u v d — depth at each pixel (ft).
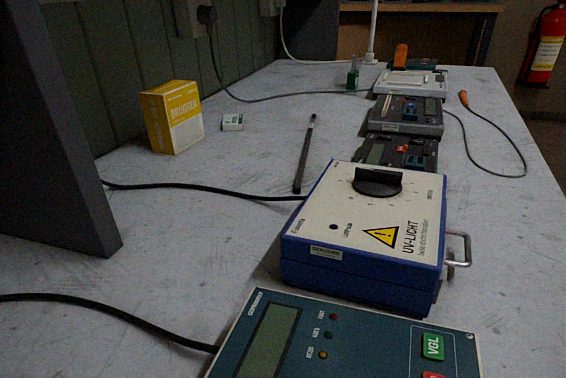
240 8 3.188
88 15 1.786
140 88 2.210
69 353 0.950
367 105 2.669
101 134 1.992
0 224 1.361
